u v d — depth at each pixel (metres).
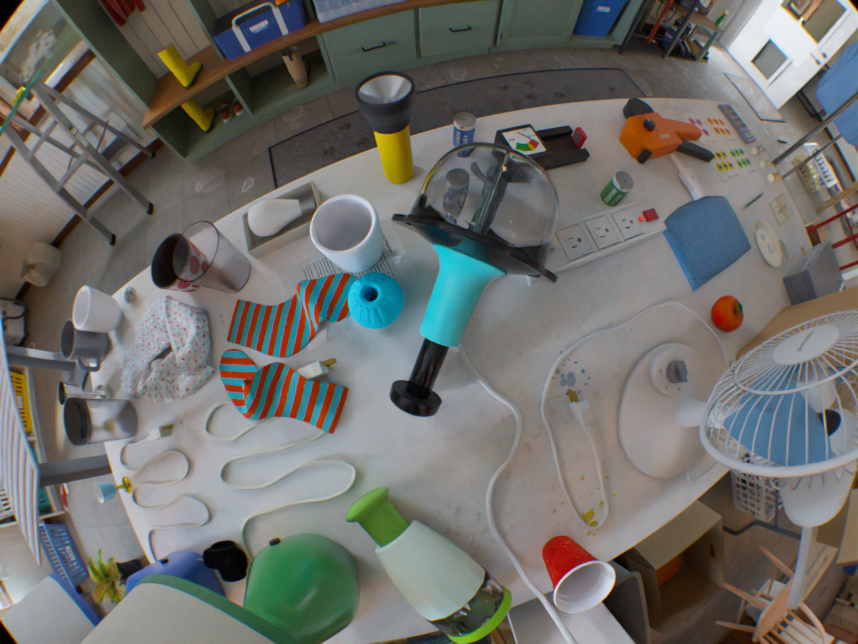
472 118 0.415
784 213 0.468
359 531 0.383
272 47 0.898
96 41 0.375
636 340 0.423
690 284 0.434
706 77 1.506
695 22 1.072
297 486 0.393
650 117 0.447
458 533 0.383
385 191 0.459
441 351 0.358
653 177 0.470
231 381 0.413
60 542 0.772
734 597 0.898
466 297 0.338
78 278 1.233
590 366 0.418
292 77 1.289
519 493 0.392
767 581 0.878
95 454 1.061
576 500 0.388
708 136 0.496
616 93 1.383
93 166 1.009
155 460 0.387
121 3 0.338
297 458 0.399
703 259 0.438
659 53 1.443
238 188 1.283
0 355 0.408
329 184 0.463
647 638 0.632
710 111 0.516
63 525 0.899
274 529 0.380
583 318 0.429
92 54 0.480
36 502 0.334
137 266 1.231
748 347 0.397
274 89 1.276
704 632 0.865
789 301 0.434
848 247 1.299
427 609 0.279
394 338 0.425
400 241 0.446
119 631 0.061
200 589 0.136
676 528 0.822
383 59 1.225
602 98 1.370
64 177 0.733
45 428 1.060
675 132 0.453
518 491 0.392
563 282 0.437
